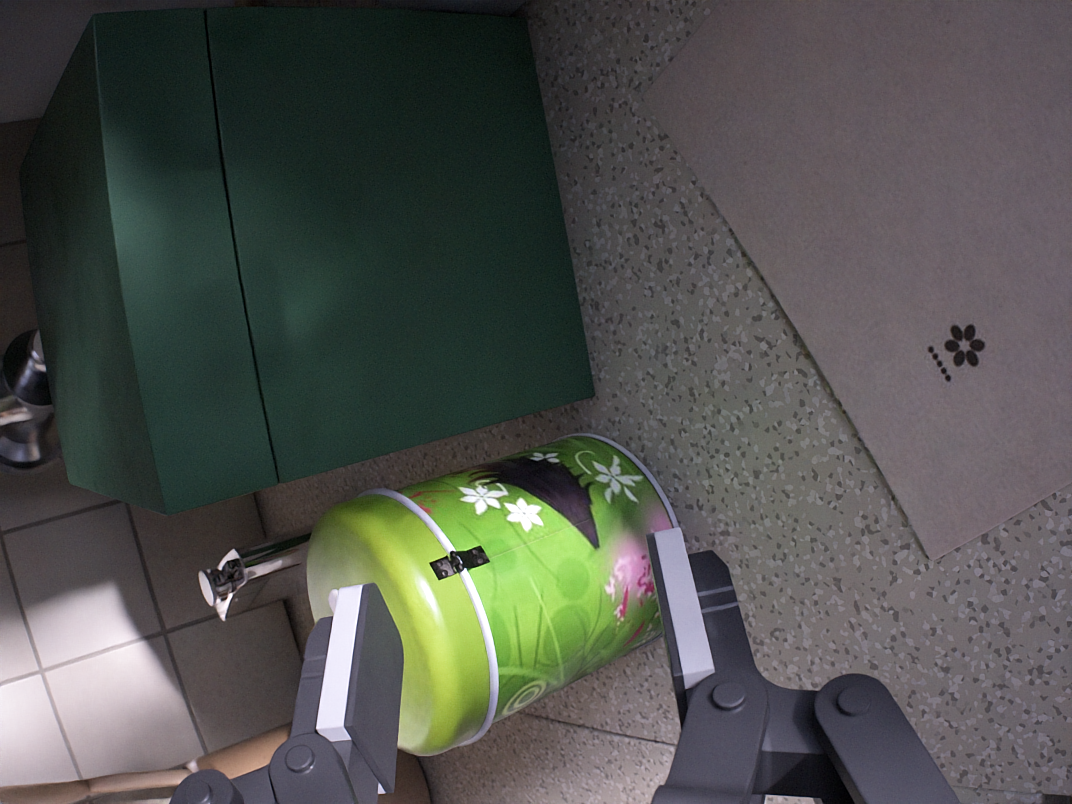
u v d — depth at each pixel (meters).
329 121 0.303
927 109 0.237
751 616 0.342
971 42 0.219
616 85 0.334
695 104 0.305
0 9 0.441
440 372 0.334
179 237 0.269
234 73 0.279
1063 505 0.233
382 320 0.318
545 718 0.471
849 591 0.303
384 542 0.300
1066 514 0.233
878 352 0.273
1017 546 0.248
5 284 0.607
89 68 0.254
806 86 0.268
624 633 0.350
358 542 0.309
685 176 0.320
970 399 0.250
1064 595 0.237
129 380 0.269
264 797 0.135
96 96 0.250
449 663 0.290
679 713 0.142
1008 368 0.237
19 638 0.585
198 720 0.667
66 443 0.402
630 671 0.406
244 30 0.281
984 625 0.262
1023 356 0.233
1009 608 0.253
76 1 0.474
